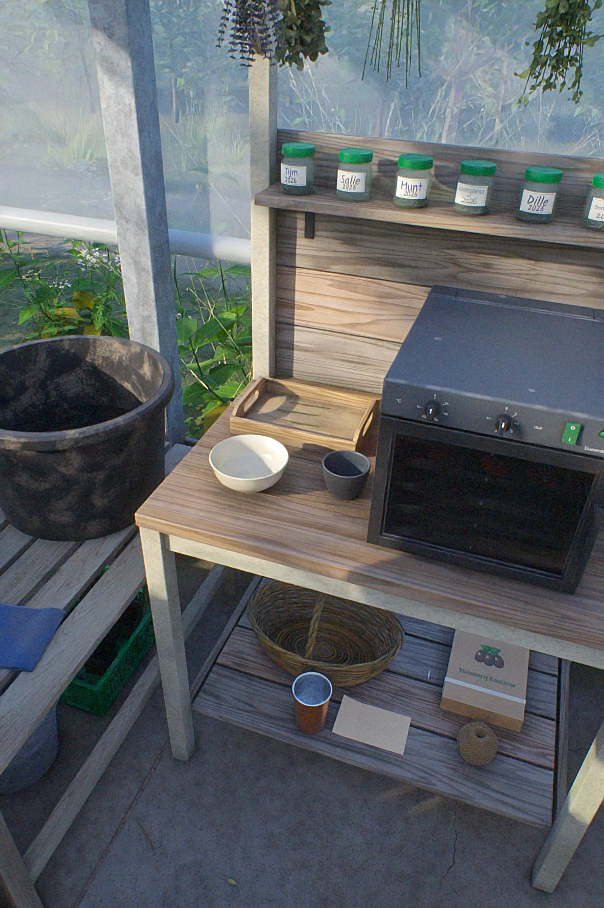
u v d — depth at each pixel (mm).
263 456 1327
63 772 1632
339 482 1220
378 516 1104
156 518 1205
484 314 1169
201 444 1405
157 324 1836
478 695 1588
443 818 1569
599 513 916
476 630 1116
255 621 1651
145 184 1630
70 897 1407
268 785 1622
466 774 1472
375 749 1515
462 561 1096
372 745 1523
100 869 1455
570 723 1787
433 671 1696
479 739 1456
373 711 1595
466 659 1674
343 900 1419
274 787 1618
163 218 1742
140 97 1534
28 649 1283
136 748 1691
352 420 1488
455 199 1232
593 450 917
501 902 1425
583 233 1161
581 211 1253
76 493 1465
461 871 1474
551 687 1666
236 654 1721
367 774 1653
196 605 1854
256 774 1644
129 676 1850
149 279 1766
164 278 1812
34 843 1325
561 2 918
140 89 1528
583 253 1290
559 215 1255
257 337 1582
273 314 1566
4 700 1205
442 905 1417
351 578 1119
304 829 1539
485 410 938
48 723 1556
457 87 6342
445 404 954
